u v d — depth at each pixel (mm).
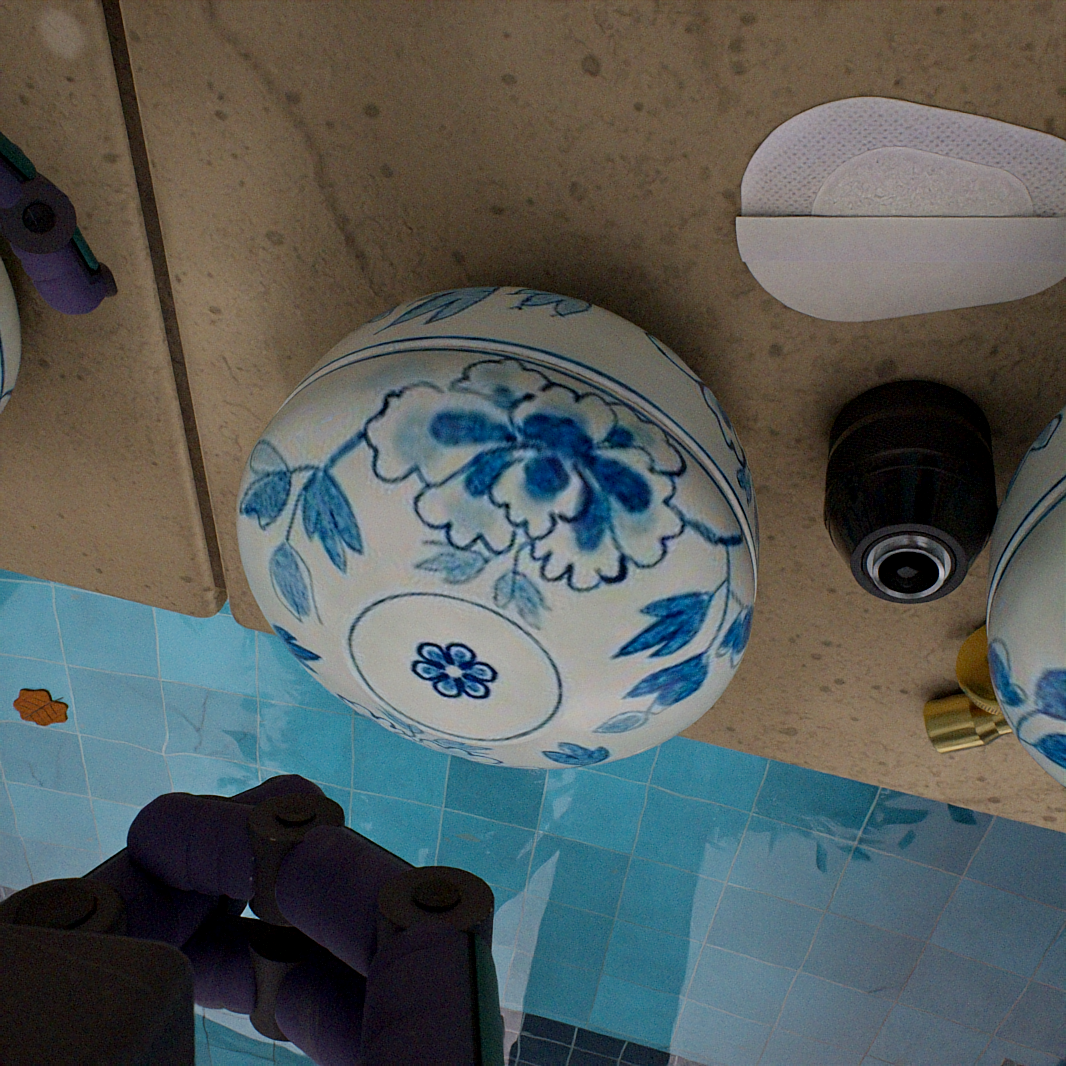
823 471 311
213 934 124
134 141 298
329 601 250
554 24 245
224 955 123
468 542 228
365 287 306
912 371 282
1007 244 250
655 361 247
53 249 183
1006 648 234
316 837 116
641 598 234
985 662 325
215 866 118
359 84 266
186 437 373
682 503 229
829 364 287
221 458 369
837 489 271
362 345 247
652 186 265
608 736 266
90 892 114
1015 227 247
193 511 395
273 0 257
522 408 222
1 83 289
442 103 264
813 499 319
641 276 283
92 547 419
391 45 257
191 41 269
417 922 102
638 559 229
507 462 222
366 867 111
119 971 56
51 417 374
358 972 118
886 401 279
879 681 365
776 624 358
